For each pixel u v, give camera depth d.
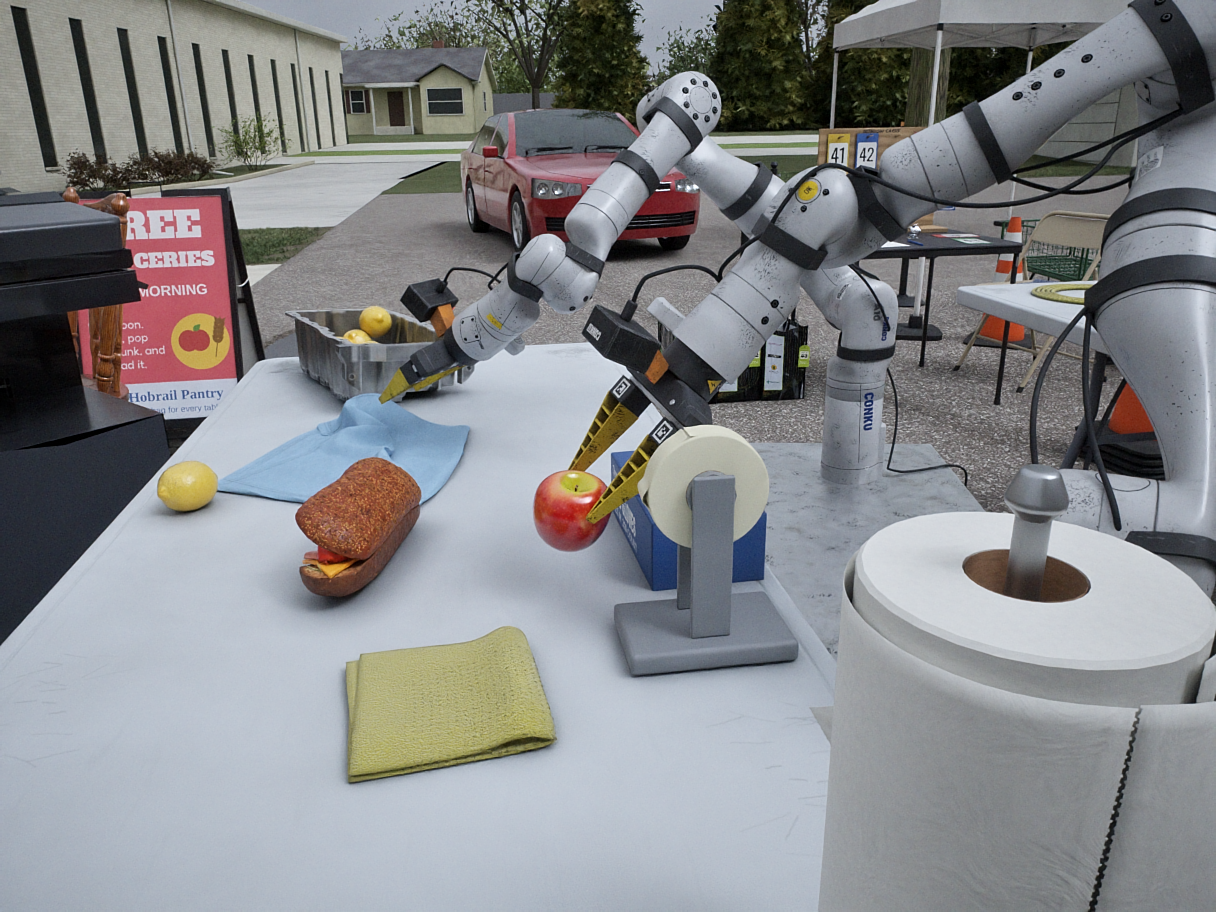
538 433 1.416
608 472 1.248
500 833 0.607
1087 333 0.661
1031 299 2.421
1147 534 0.561
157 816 0.628
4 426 1.816
